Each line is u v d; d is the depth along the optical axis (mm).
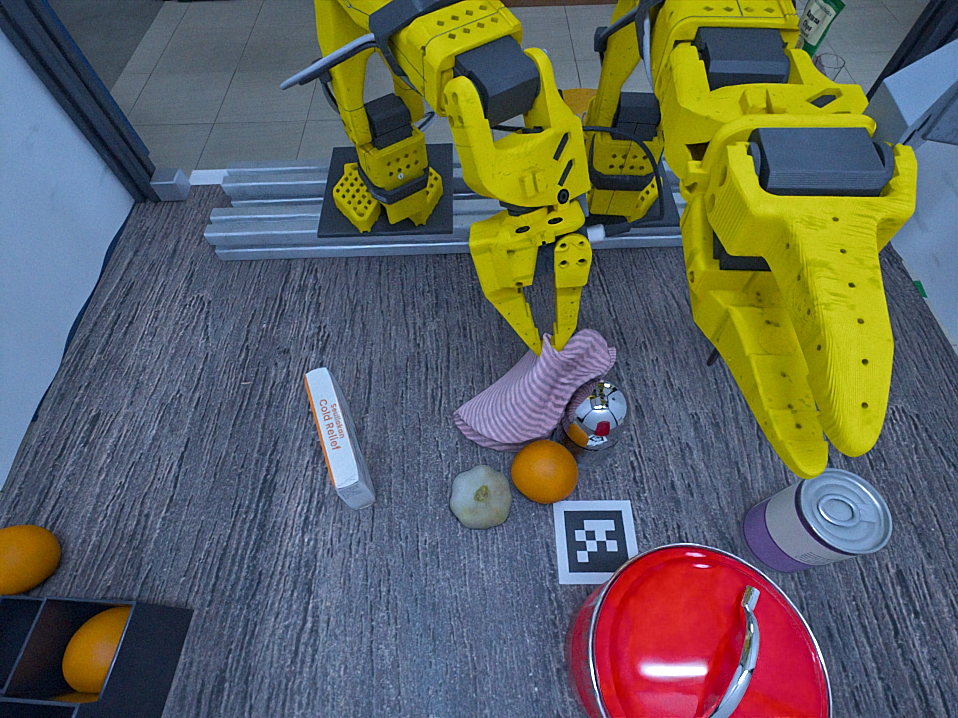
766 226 135
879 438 423
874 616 356
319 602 369
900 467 410
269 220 522
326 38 328
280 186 546
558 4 2574
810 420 140
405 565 381
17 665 292
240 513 403
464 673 344
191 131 2124
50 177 482
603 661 236
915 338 471
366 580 376
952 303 469
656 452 421
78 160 511
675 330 482
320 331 491
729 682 201
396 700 338
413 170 421
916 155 503
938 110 153
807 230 127
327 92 369
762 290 169
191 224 570
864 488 318
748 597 230
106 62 2411
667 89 201
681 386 452
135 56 2432
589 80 2242
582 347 342
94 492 415
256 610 367
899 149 135
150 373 472
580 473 413
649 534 388
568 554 382
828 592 364
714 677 217
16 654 351
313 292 516
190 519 402
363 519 399
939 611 357
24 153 455
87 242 524
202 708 338
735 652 221
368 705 336
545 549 384
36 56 448
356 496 373
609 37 341
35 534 362
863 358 113
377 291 515
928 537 382
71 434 442
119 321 503
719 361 464
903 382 449
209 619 365
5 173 433
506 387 368
